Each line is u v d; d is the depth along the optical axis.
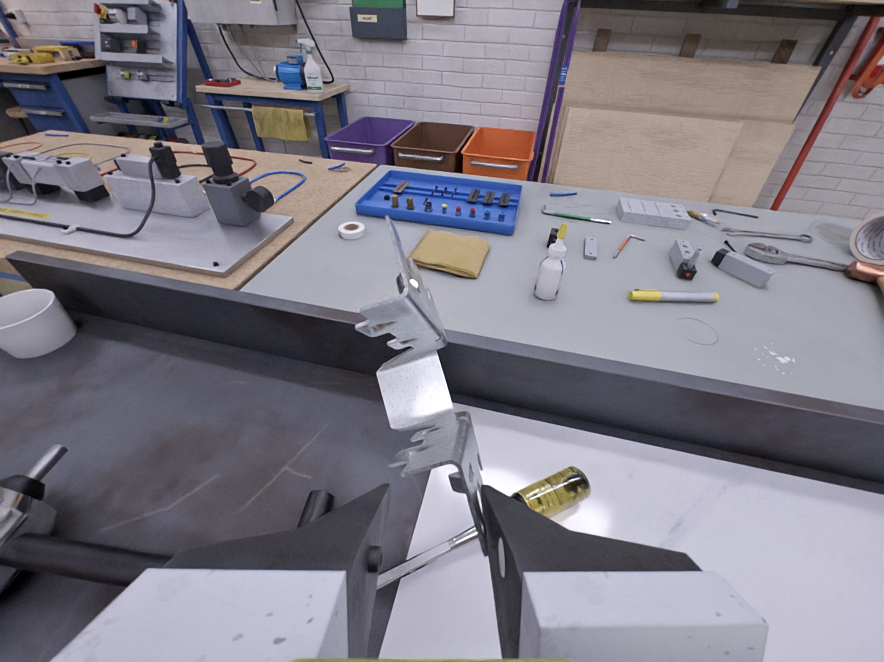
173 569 0.065
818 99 1.886
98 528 0.288
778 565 0.280
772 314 0.548
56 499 0.304
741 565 0.279
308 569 0.069
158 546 0.280
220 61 2.487
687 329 0.517
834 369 0.466
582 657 0.056
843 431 0.301
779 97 1.837
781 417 0.307
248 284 0.571
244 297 0.386
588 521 0.301
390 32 2.106
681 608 0.059
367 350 0.383
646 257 0.663
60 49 2.229
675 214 0.754
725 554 0.285
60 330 0.429
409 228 0.723
